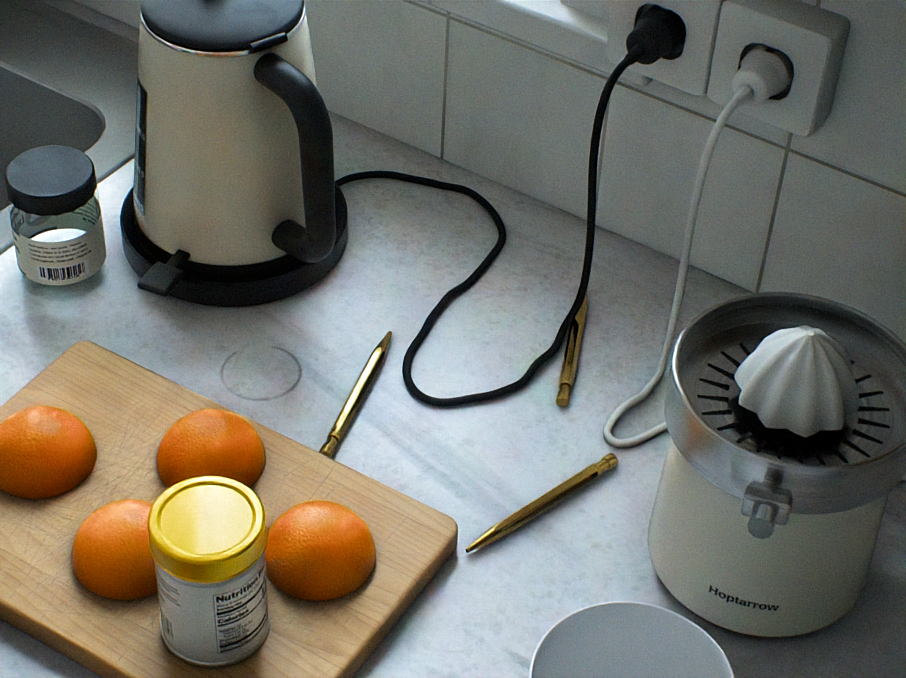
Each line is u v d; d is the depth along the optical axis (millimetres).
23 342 1282
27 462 1131
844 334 1096
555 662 1032
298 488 1158
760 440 1029
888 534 1175
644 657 1048
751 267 1347
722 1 1189
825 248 1295
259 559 1009
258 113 1235
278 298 1325
